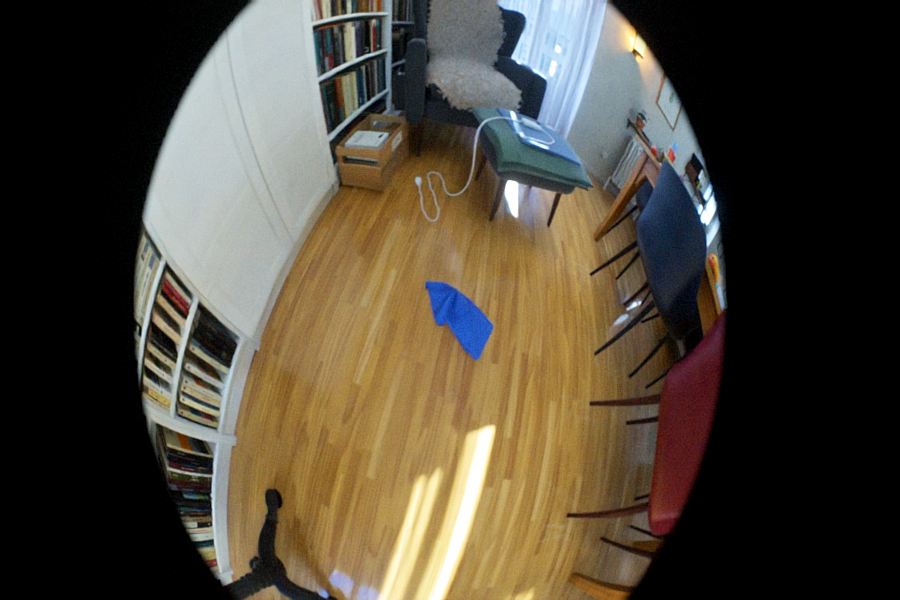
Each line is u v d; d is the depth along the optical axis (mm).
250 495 409
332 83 640
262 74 252
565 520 485
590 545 399
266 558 232
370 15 538
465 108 893
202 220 256
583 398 686
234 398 509
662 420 223
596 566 323
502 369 720
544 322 807
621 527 382
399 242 893
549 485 555
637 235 516
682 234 207
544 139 677
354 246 870
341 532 456
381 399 652
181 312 228
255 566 178
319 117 629
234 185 352
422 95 819
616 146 1147
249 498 401
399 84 838
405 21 826
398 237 903
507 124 691
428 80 782
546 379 714
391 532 483
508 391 691
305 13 223
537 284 877
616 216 852
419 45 598
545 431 637
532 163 650
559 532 466
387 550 453
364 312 760
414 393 669
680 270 244
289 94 416
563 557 408
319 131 670
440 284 805
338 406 625
